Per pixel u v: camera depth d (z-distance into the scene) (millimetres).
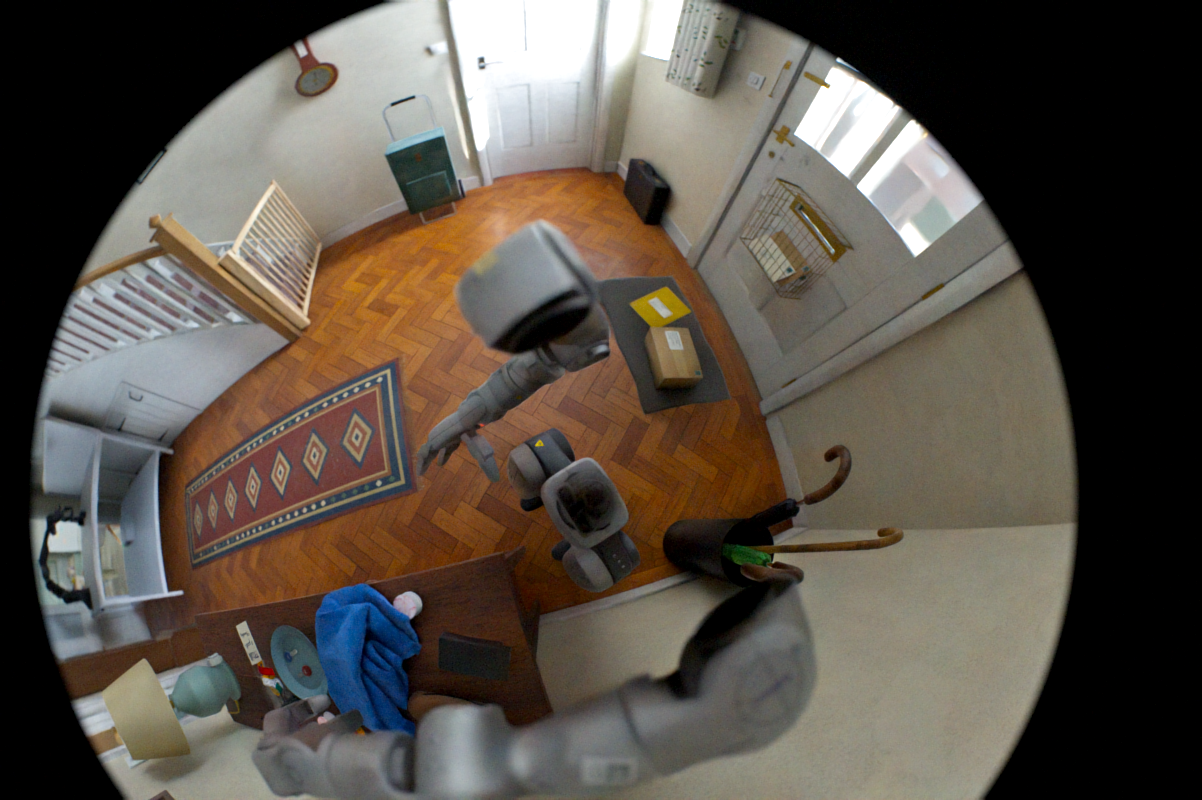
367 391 1282
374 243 1376
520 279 132
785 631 117
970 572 215
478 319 149
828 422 889
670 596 1030
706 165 770
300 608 431
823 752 192
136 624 954
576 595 1220
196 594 1194
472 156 1132
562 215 1378
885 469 654
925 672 167
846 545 514
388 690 404
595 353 319
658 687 150
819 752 196
